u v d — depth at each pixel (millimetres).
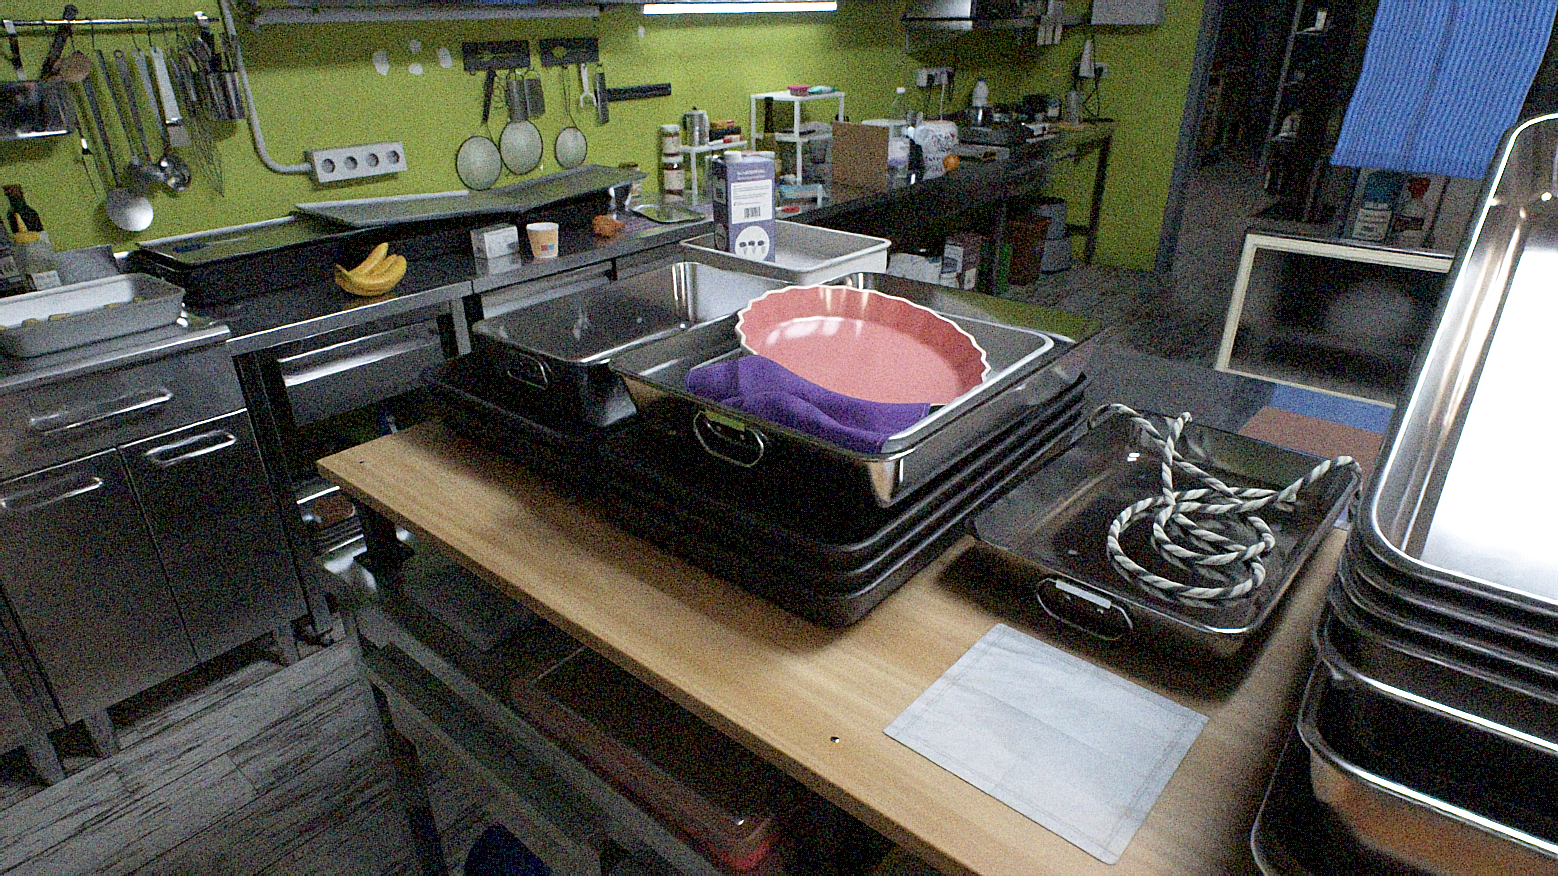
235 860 1739
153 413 1797
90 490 1711
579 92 3136
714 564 841
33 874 1716
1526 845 410
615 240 2677
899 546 768
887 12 4332
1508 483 546
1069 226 5595
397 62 2630
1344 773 453
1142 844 578
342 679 2207
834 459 733
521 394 1148
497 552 898
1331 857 497
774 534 764
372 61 2575
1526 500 536
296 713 2102
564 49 3041
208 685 2193
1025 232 5040
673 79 3441
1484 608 470
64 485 1716
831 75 4149
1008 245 4991
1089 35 5198
